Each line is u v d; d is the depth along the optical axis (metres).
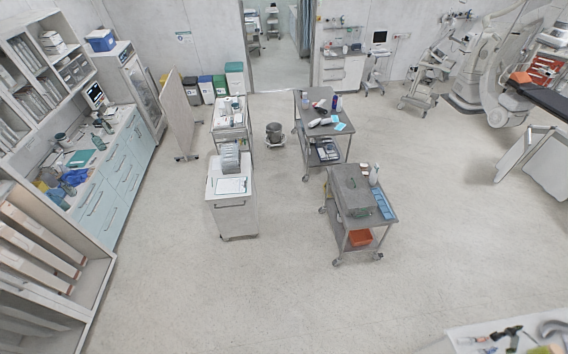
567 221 3.184
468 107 5.037
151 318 2.445
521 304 2.497
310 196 3.528
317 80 5.720
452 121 4.831
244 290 2.624
